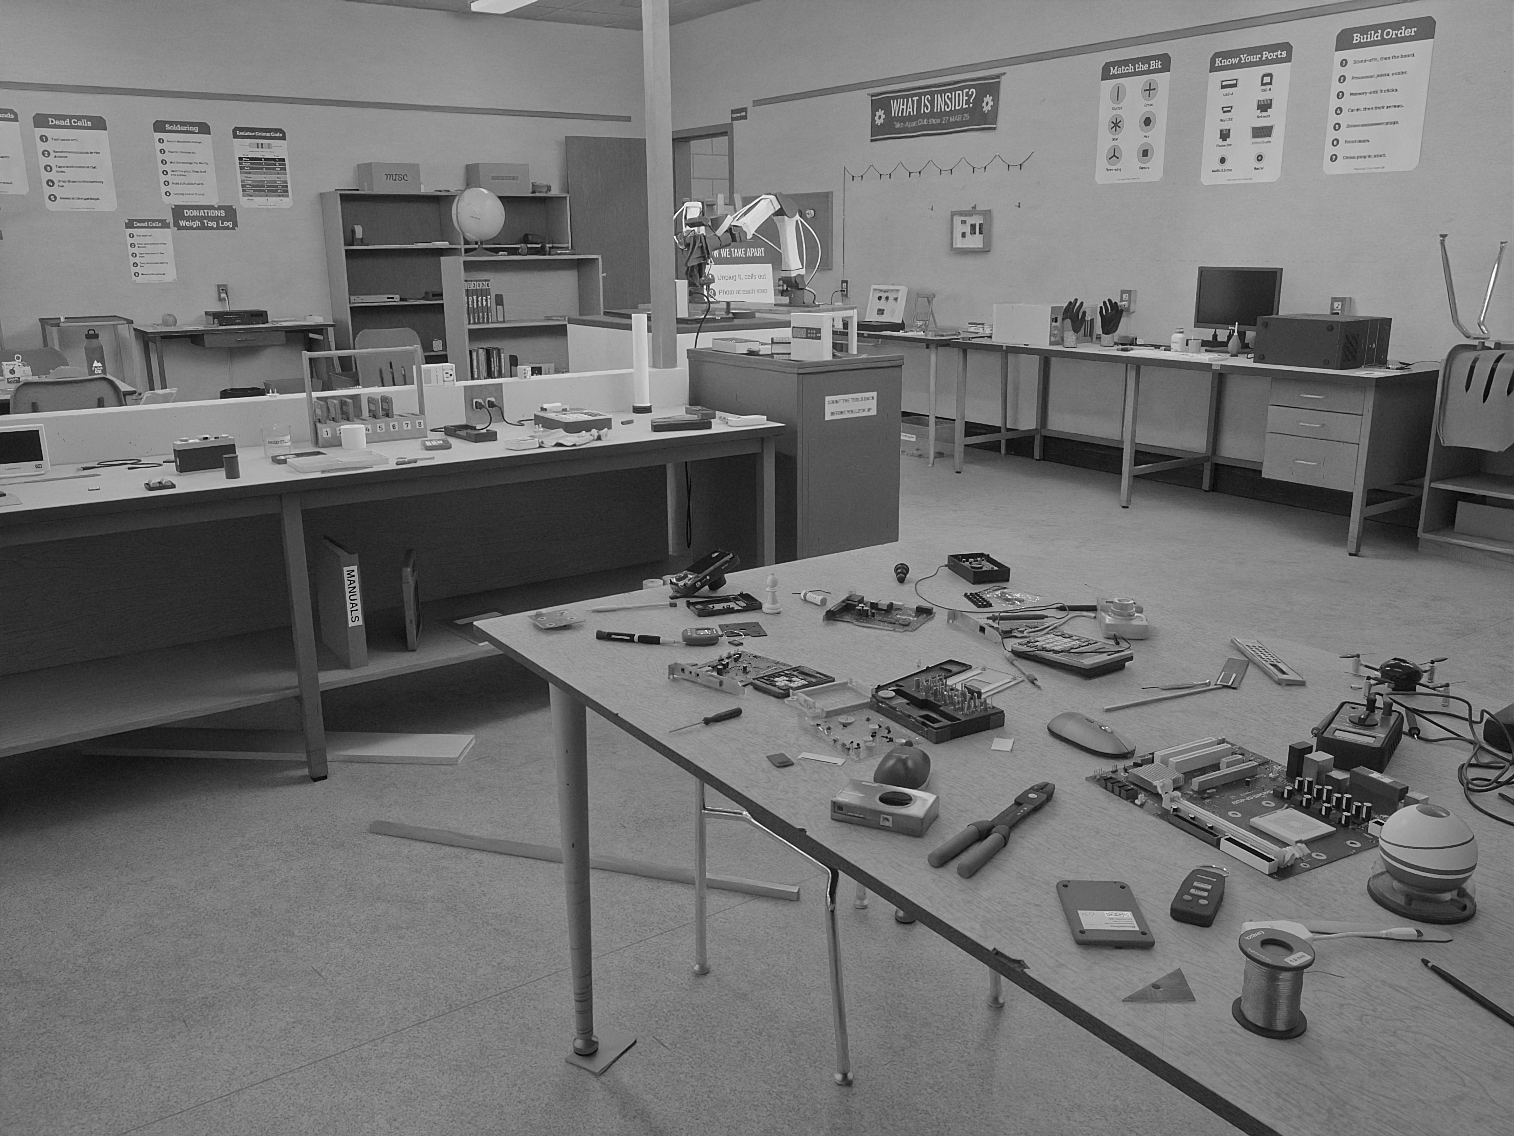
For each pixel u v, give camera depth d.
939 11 7.406
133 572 3.185
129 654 3.214
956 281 7.634
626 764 3.093
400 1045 2.018
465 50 9.264
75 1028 2.068
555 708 1.822
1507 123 4.954
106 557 3.142
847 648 1.705
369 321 9.251
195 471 2.875
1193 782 1.256
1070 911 1.020
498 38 9.389
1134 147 6.418
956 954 2.261
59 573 3.087
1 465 2.838
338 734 3.245
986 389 7.564
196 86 8.285
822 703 1.504
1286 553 5.091
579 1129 1.824
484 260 7.308
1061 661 1.597
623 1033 2.044
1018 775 1.298
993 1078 1.927
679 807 2.856
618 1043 2.010
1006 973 0.969
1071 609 1.865
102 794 2.948
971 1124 1.827
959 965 2.227
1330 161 5.573
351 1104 1.880
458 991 2.162
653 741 1.408
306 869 2.587
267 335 8.332
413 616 3.194
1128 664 1.632
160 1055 1.998
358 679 3.045
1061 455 7.130
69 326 7.439
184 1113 1.864
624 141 9.844
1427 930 1.001
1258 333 5.328
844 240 8.457
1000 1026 2.054
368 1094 1.902
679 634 1.771
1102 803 1.232
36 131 7.819
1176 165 6.232
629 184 9.943
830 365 3.649
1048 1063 1.961
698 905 2.176
